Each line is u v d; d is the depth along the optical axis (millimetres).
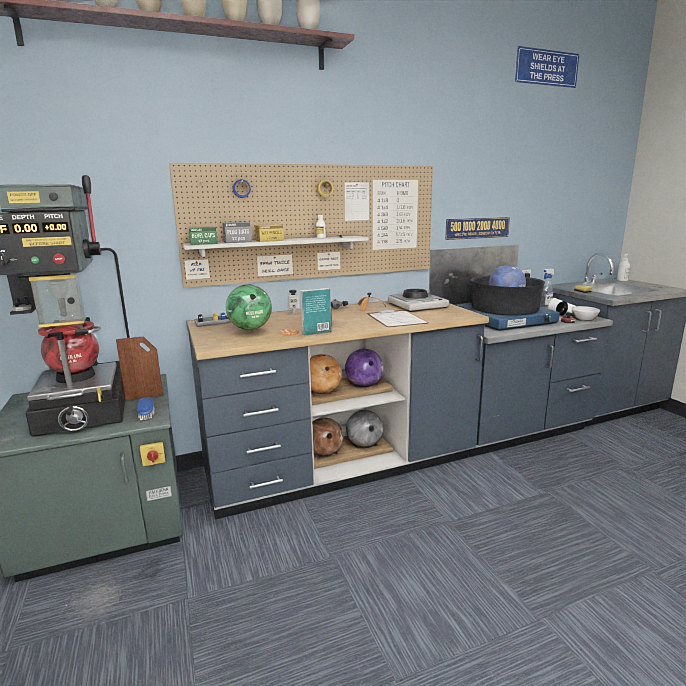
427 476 2664
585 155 3251
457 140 2863
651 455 2836
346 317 2543
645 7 3115
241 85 2347
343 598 1853
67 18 1989
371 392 2563
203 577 1967
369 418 2676
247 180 2460
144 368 2200
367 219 2762
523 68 2896
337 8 2417
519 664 1574
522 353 2698
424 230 2920
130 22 2052
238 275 2572
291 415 2254
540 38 2889
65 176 2175
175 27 2123
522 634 1684
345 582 1931
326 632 1706
